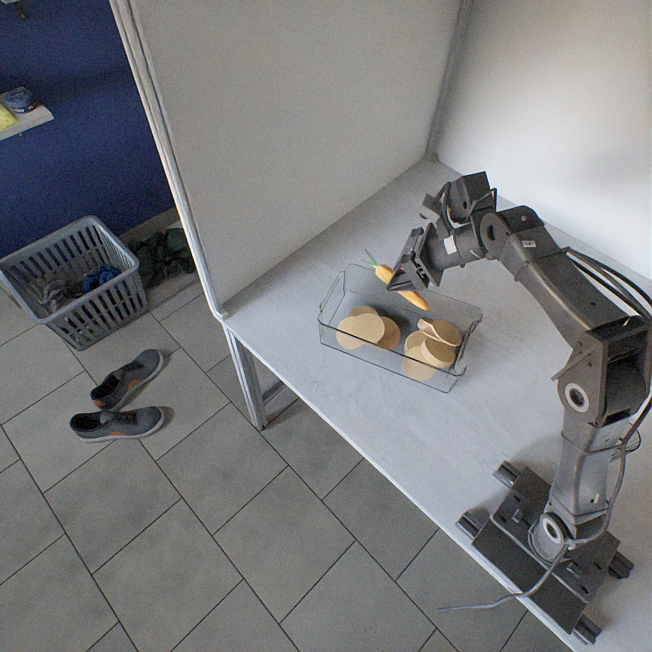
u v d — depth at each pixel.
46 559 1.456
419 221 1.266
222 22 0.656
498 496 0.862
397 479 0.874
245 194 0.916
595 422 0.558
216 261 0.977
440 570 1.469
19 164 1.621
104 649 1.332
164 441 1.678
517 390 0.986
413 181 1.359
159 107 0.646
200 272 0.953
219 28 0.659
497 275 1.165
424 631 1.377
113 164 1.875
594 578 0.749
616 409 0.539
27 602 1.391
